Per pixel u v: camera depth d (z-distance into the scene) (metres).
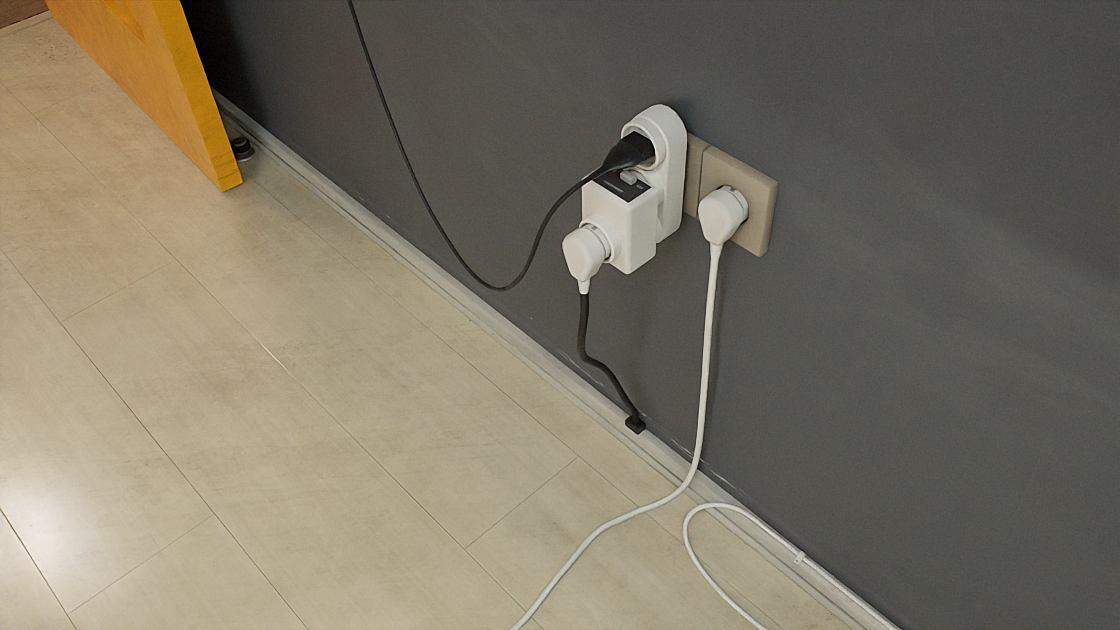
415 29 1.131
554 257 1.173
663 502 1.184
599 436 1.269
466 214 1.289
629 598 1.111
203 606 1.122
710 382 1.061
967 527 0.870
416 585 1.131
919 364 0.806
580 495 1.208
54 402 1.338
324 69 1.382
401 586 1.131
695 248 0.951
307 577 1.143
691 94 0.838
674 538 1.162
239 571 1.151
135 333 1.423
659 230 0.901
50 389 1.355
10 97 1.862
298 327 1.421
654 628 1.085
